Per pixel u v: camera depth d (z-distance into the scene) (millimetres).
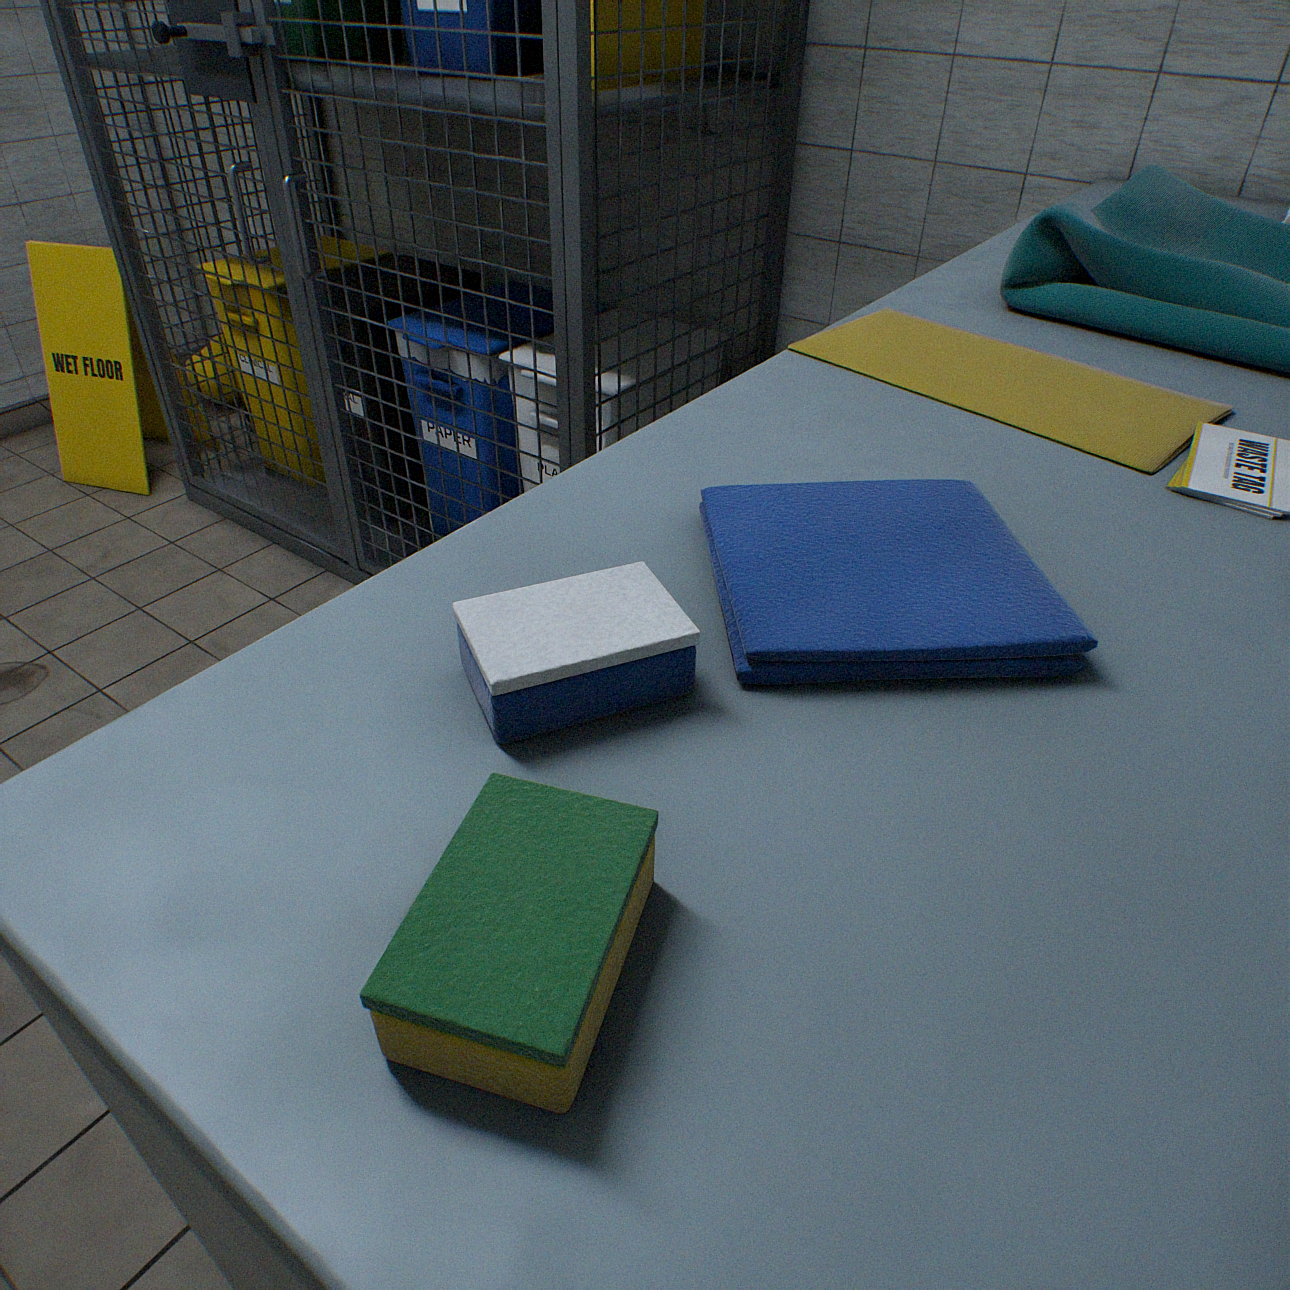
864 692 411
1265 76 1208
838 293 1716
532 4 1482
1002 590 440
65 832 341
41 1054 1215
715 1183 247
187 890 321
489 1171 249
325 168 1534
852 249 1660
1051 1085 269
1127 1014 288
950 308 851
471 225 1398
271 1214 240
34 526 2310
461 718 394
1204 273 746
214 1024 281
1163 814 355
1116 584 484
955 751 382
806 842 342
